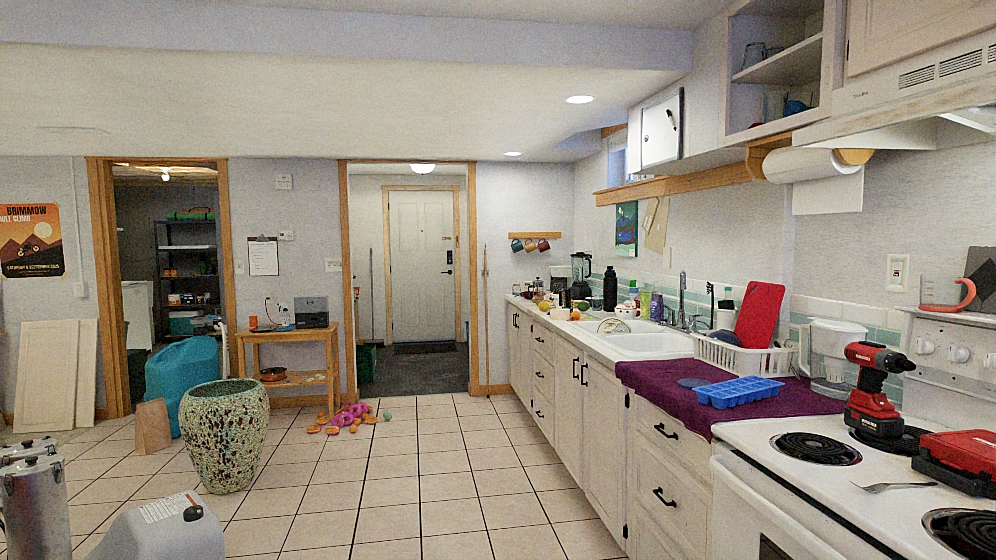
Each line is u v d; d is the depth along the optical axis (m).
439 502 2.740
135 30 1.691
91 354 3.953
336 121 2.810
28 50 1.711
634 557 1.993
